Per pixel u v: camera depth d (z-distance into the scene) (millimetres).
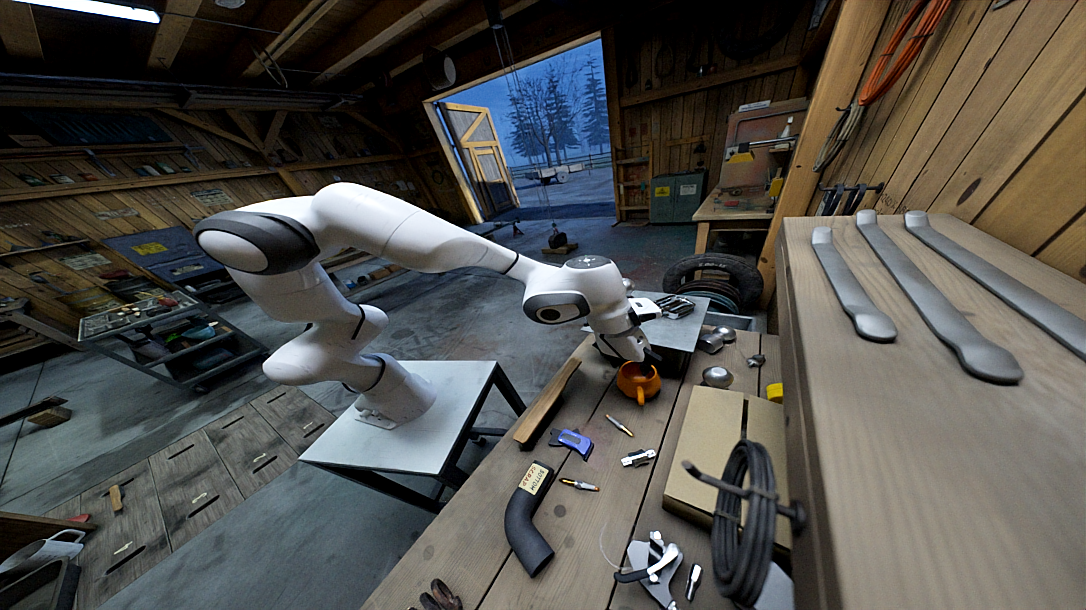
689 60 3347
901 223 460
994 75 448
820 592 135
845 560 128
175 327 2528
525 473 552
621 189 4600
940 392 192
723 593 171
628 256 3488
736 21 3022
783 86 3194
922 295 277
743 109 2372
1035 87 371
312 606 962
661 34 3348
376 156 6032
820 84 1208
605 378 746
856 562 127
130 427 1971
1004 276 285
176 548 1200
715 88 3462
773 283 1906
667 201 4124
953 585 117
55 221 3420
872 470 158
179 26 2624
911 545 129
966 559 123
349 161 5651
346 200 336
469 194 6652
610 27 3389
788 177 1477
